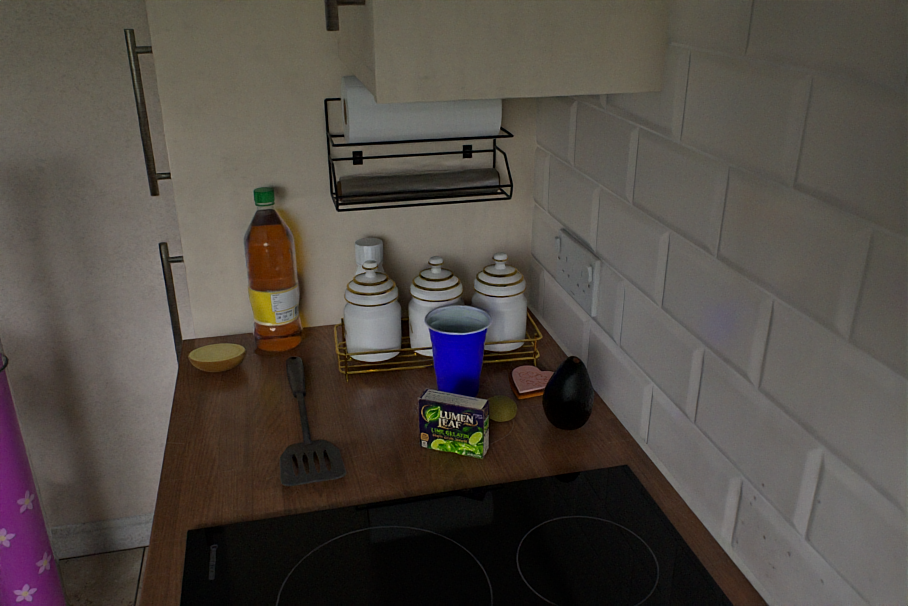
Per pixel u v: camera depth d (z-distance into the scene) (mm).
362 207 1193
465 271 1382
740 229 763
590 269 1103
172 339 1993
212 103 1178
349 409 1105
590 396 1028
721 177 791
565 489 928
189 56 1145
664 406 956
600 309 1116
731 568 815
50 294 1880
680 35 837
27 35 1660
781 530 747
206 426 1067
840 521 663
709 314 833
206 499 923
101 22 1682
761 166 722
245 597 773
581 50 849
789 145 682
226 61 1159
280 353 1263
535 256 1374
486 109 1158
